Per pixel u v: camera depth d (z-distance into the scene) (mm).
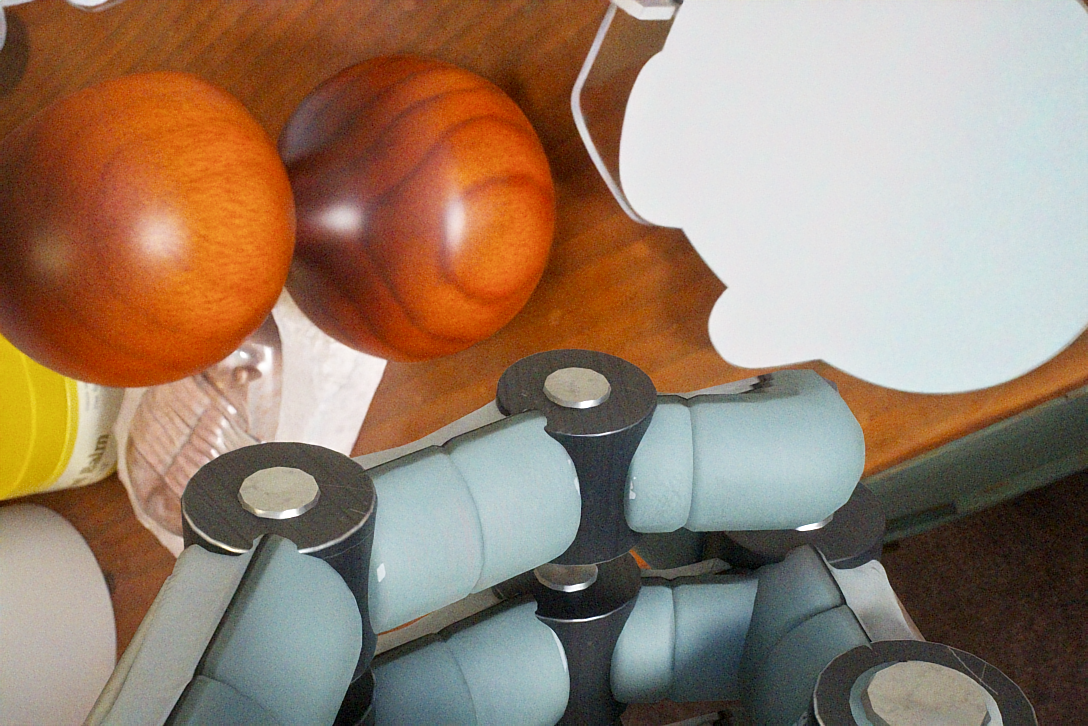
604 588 172
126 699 133
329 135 460
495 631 167
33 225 390
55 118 394
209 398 531
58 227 388
